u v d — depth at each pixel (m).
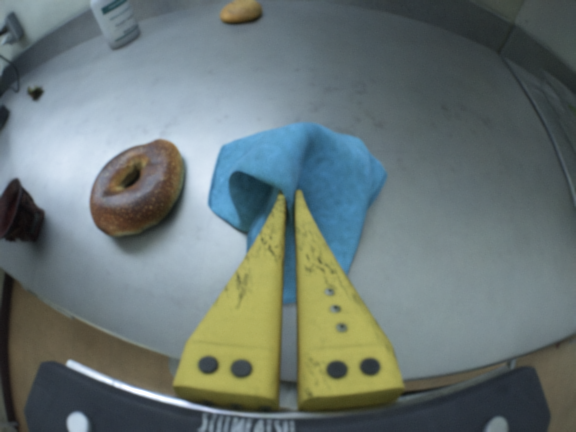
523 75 0.343
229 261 0.194
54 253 0.196
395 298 0.179
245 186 0.155
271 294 0.067
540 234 0.192
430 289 0.180
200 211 0.210
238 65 0.290
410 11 0.361
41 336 0.900
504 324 0.160
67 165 0.241
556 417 0.519
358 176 0.175
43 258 0.193
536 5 0.187
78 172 0.235
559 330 0.144
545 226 0.195
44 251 0.196
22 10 0.221
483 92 0.282
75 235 0.204
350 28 0.334
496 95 0.283
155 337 0.169
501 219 0.201
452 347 0.159
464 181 0.218
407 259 0.191
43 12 0.278
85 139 0.256
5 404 0.520
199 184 0.221
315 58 0.292
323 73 0.278
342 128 0.242
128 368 0.896
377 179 0.213
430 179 0.219
